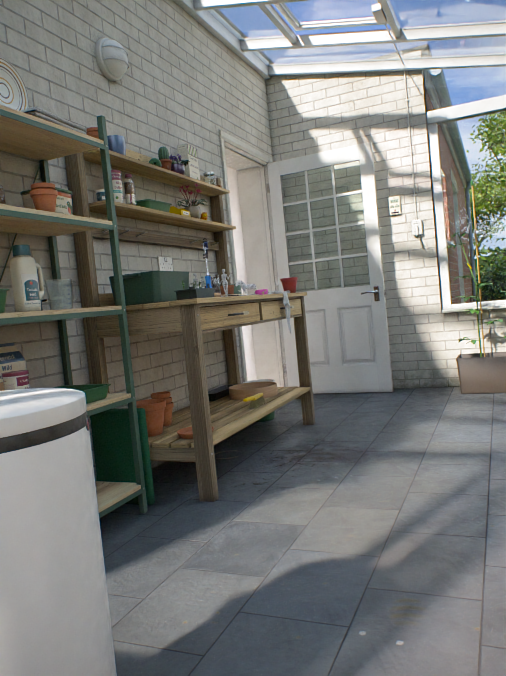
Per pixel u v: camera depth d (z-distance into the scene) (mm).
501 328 4495
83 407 962
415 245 4696
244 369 4212
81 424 944
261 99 4954
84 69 2787
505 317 4477
